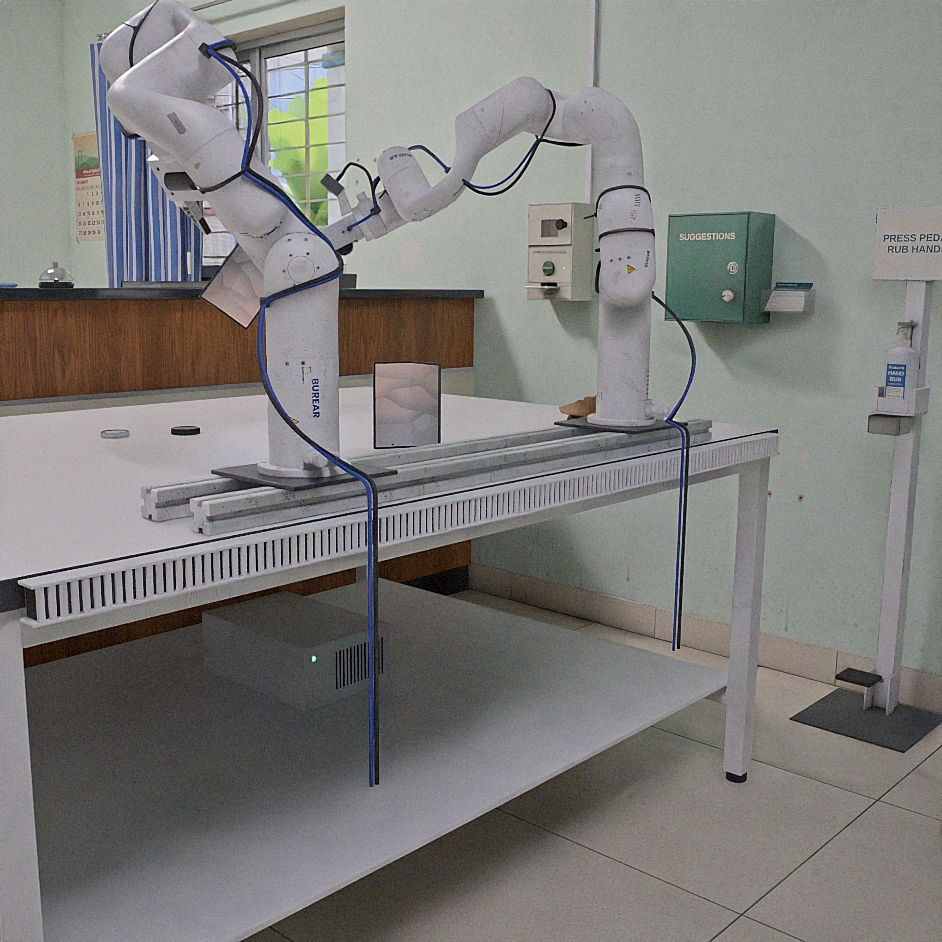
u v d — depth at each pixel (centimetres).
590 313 345.8
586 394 350.8
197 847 166.7
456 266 382.7
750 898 196.4
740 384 312.8
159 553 120.9
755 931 186.1
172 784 187.6
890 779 244.7
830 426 295.8
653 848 213.9
